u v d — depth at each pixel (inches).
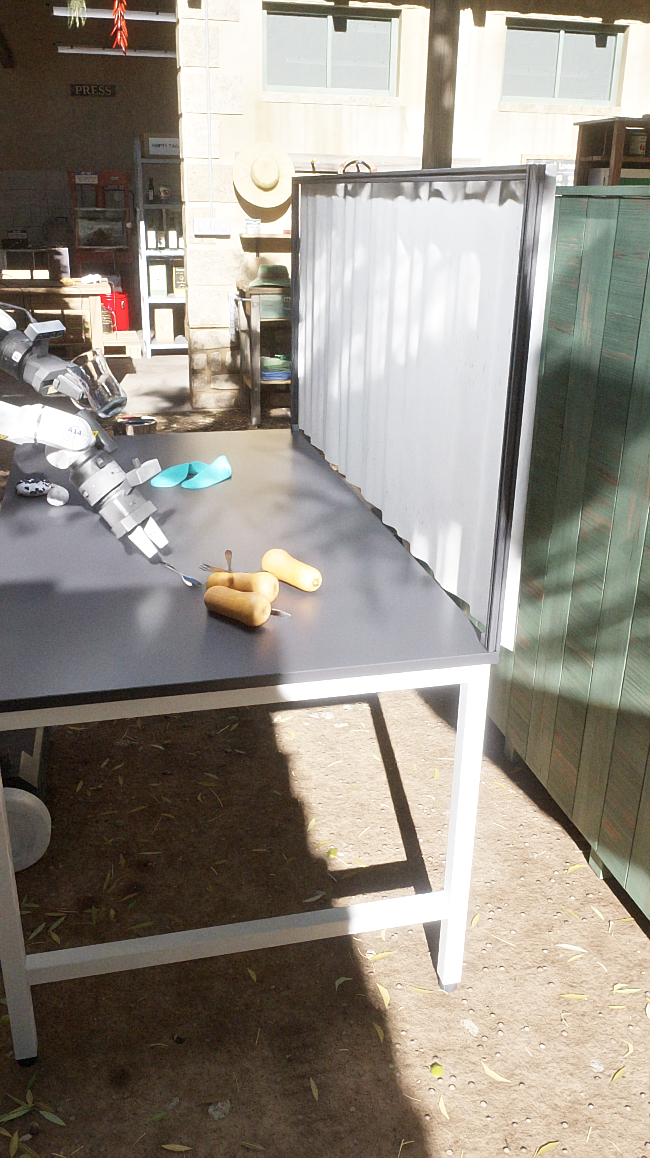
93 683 55.89
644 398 70.65
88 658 58.85
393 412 79.53
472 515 65.48
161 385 291.15
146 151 314.68
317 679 58.23
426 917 68.22
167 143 315.71
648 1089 63.99
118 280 420.84
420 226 70.39
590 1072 65.18
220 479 95.28
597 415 77.42
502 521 57.15
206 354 255.07
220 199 240.25
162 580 70.78
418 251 71.18
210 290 248.16
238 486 93.57
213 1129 60.73
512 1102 62.92
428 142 110.61
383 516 83.81
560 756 88.51
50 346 328.54
